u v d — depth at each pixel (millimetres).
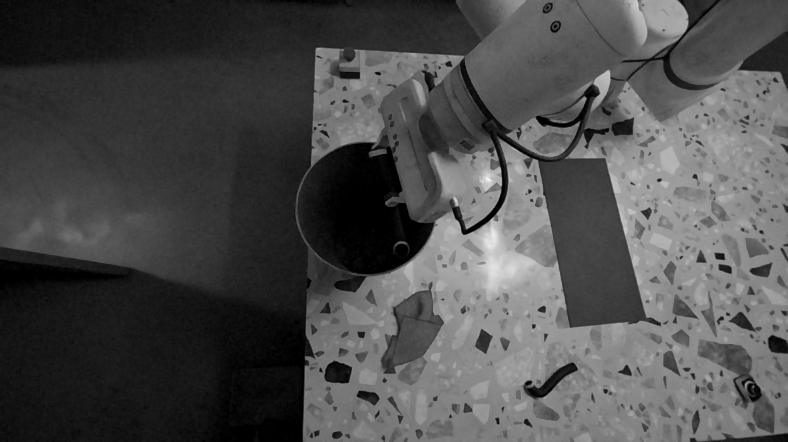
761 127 1213
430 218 408
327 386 812
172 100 1757
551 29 262
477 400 847
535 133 1085
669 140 1147
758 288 1035
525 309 925
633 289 979
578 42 258
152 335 1455
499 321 907
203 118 1752
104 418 1357
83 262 1265
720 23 688
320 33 1988
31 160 1588
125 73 1764
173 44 1846
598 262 988
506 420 842
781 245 1088
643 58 911
